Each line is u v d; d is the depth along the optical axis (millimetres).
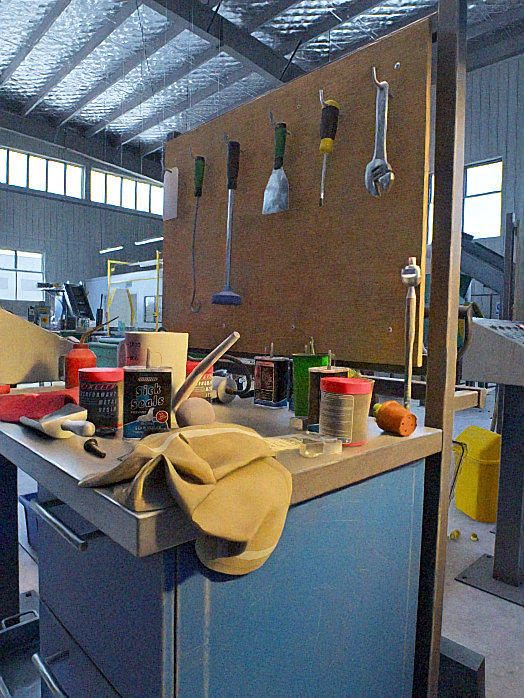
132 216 20518
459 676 1028
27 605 1633
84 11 11448
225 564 500
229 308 1220
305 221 1029
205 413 720
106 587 562
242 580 543
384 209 887
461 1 814
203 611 505
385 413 788
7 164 17092
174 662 486
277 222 1091
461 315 1006
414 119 839
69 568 646
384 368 932
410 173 847
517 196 11245
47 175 18062
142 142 19362
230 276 1216
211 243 1272
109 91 15350
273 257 1102
